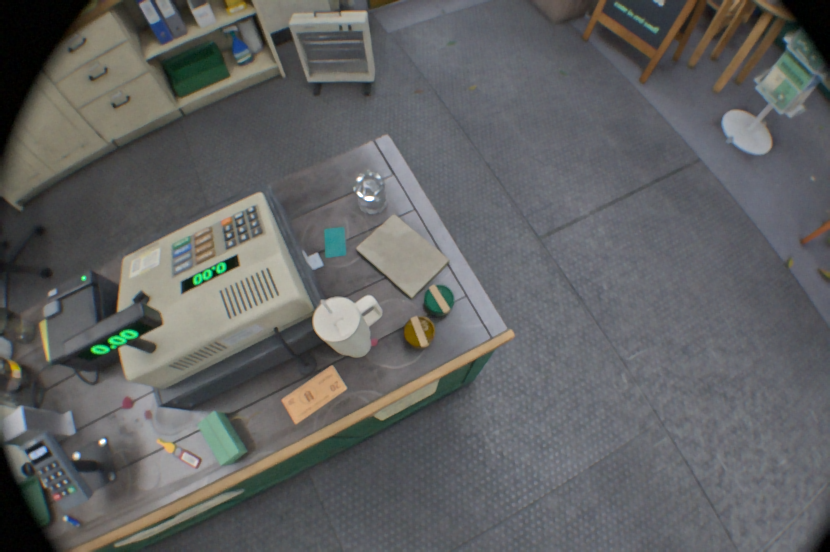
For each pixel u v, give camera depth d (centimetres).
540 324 191.4
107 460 83.7
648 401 178.5
